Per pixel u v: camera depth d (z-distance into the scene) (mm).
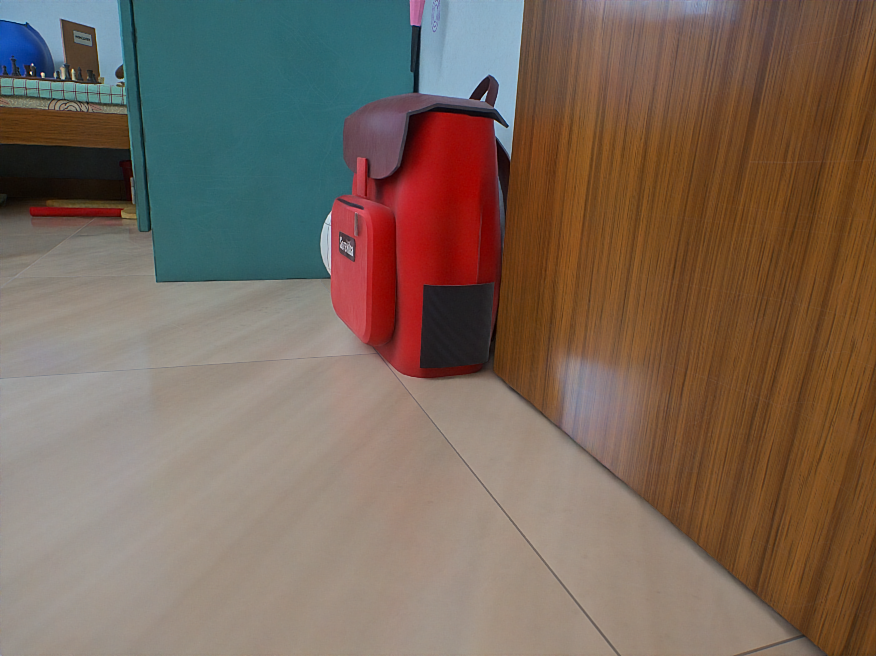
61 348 839
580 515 512
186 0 1119
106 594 396
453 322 767
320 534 469
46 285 1172
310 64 1222
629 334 527
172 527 468
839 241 343
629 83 511
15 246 1540
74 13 2534
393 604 401
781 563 390
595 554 462
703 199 439
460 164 723
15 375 739
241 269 1291
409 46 1277
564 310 626
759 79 389
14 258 1398
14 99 1896
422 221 731
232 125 1205
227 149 1215
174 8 1116
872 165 324
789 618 386
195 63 1153
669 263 475
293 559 439
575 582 431
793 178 369
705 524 452
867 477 334
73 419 635
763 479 400
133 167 1170
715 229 429
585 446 601
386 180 815
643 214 502
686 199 455
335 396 727
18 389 700
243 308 1085
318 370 808
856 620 344
